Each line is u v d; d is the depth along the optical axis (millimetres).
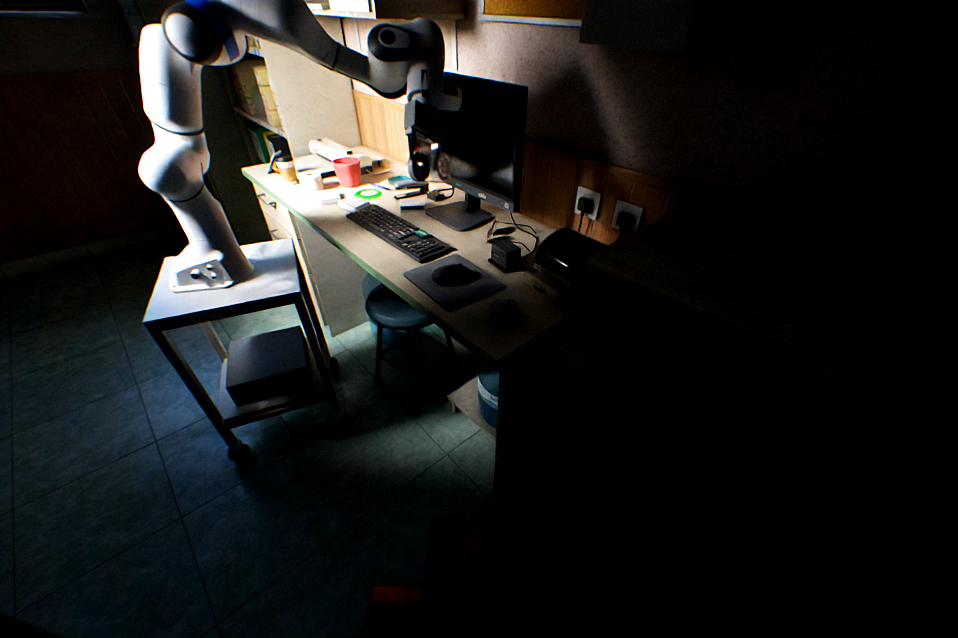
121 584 1157
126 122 2378
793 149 813
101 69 2218
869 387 884
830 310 618
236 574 1184
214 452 1499
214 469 1445
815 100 758
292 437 1559
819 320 597
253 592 1150
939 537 908
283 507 1344
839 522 982
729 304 624
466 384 1640
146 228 2683
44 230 2361
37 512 1310
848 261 743
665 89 939
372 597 1147
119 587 1151
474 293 1033
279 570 1195
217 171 2390
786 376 545
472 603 1142
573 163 1199
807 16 719
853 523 925
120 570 1185
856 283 683
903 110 683
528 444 1065
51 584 1152
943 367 779
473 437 1580
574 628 1102
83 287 2314
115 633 1068
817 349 545
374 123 1921
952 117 648
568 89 1119
